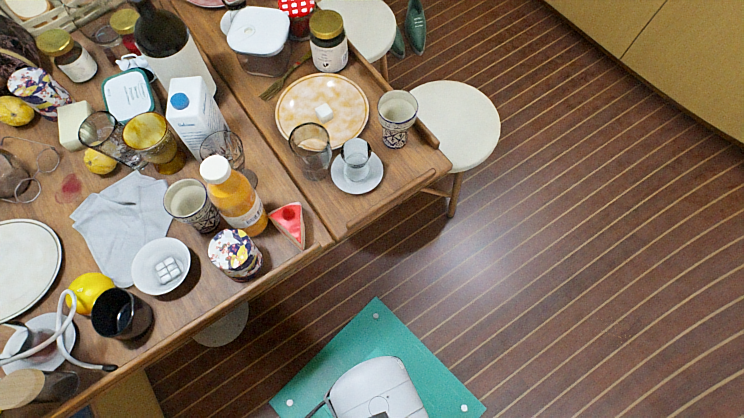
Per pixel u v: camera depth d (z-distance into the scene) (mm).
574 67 1939
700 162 1721
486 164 1765
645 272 1558
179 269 859
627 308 1511
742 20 1485
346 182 926
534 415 1392
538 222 1653
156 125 916
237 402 1449
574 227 1638
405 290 1572
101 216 913
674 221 1630
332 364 1471
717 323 1485
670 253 1582
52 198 951
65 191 956
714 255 1574
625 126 1804
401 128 866
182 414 1443
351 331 1511
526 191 1708
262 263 865
